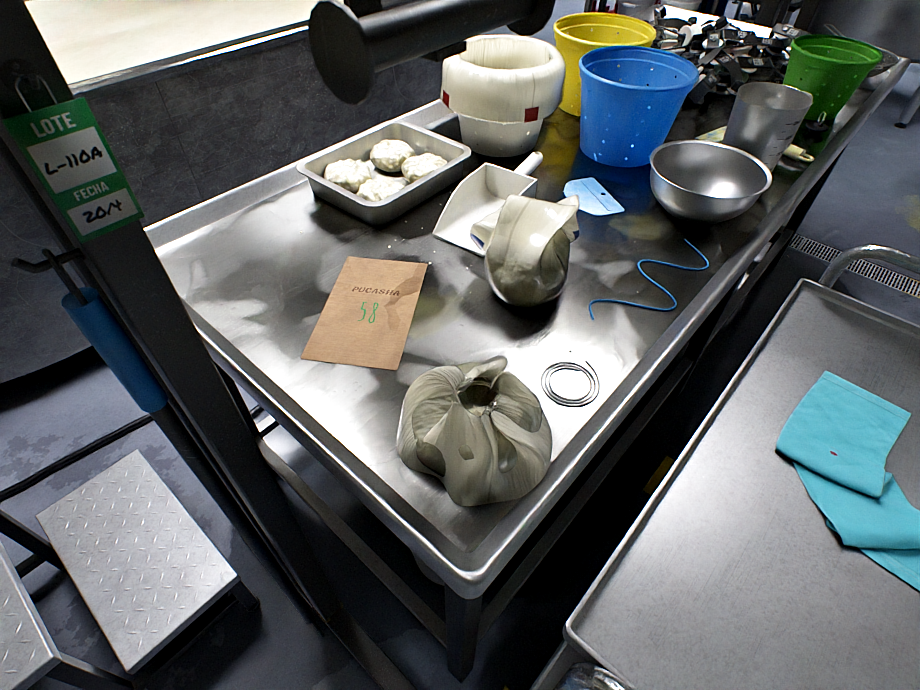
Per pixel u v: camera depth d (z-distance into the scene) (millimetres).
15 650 888
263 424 1473
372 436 726
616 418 716
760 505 681
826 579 618
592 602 597
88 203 386
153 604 1143
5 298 1524
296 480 1356
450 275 968
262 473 738
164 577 1182
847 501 677
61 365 1891
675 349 815
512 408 662
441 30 304
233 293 926
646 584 612
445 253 1014
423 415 669
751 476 710
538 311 905
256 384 746
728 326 2068
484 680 1239
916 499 689
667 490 694
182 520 1274
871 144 3154
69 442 1671
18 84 335
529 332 869
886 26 3024
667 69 1251
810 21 1826
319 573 1045
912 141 3188
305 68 1865
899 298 2194
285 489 1569
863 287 2241
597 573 1411
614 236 1061
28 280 1540
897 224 2571
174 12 2277
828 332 901
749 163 1099
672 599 601
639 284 958
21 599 944
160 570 1192
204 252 1006
